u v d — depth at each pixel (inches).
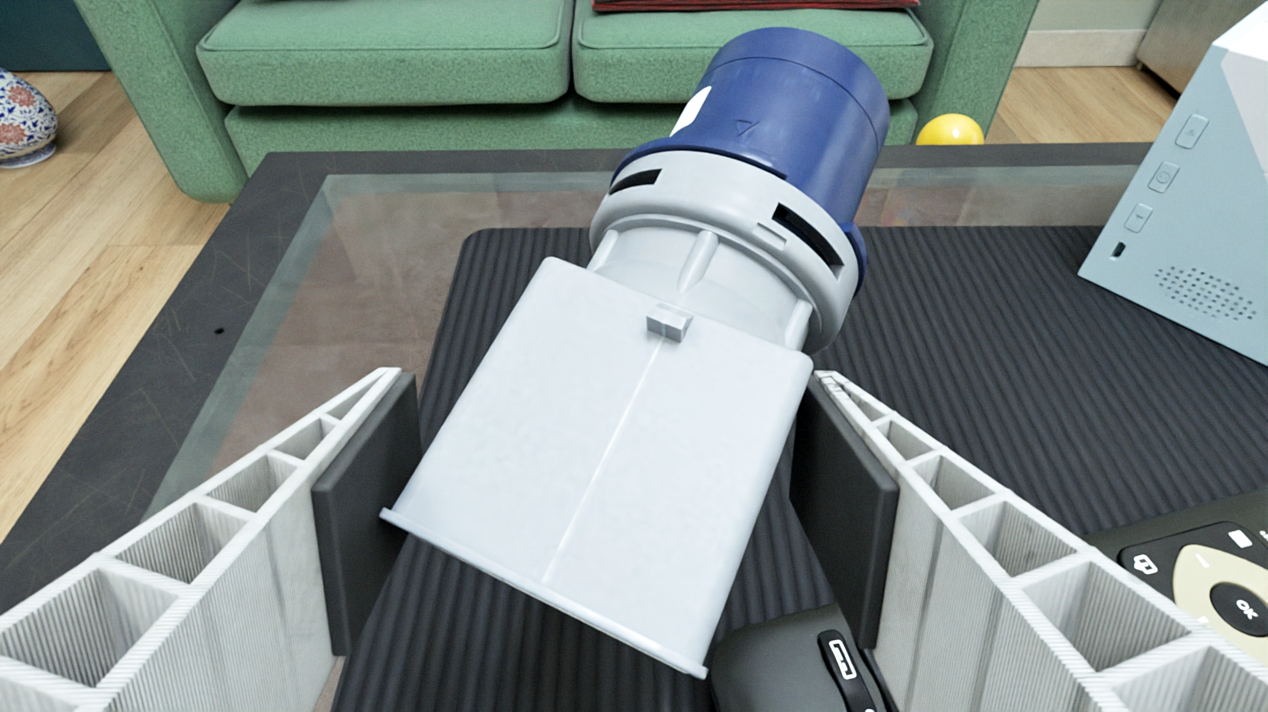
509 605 7.08
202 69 40.93
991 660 2.14
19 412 41.24
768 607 7.07
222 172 44.35
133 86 40.04
